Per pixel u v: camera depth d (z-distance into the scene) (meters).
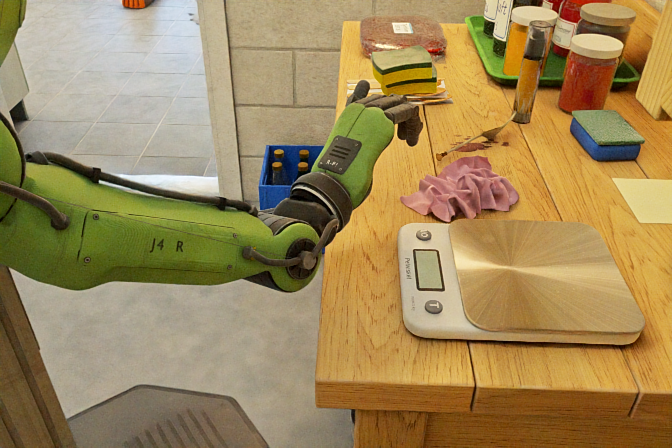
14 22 0.360
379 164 0.825
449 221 0.707
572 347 0.560
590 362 0.546
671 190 0.780
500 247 0.641
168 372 1.646
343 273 0.640
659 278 0.641
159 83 3.212
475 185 0.719
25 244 0.375
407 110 0.632
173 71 3.347
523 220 0.682
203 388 1.604
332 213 0.579
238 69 2.004
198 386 1.609
